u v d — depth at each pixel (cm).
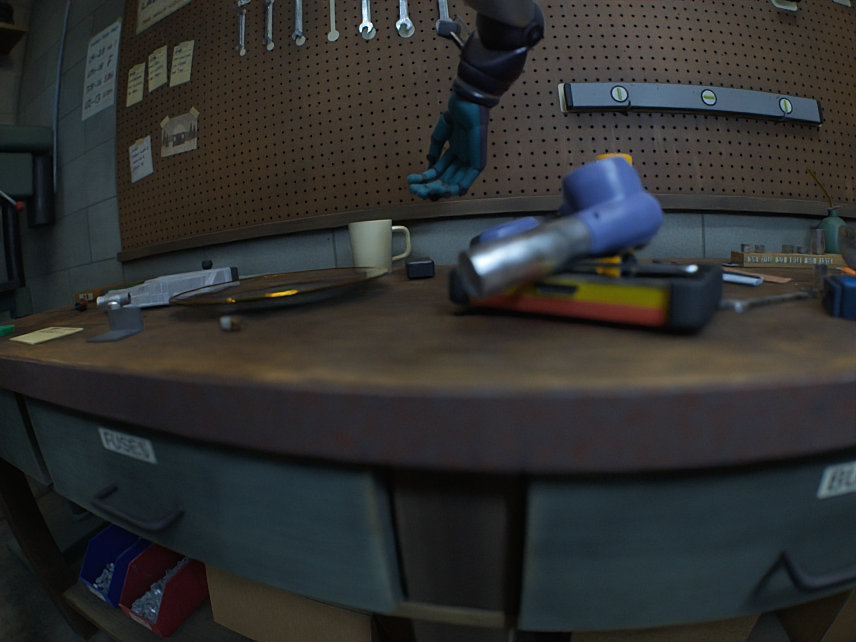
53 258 130.9
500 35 38.3
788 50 58.2
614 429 19.1
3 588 80.0
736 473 20.0
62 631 73.4
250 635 62.8
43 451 41.0
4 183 93.8
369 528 27.2
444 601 30.0
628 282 26.8
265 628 61.7
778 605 20.5
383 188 89.8
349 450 23.1
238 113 94.6
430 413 21.3
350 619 56.7
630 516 22.3
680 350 22.7
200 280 71.3
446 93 81.8
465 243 89.6
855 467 17.3
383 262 78.8
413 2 78.3
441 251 91.3
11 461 47.7
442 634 31.2
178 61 95.9
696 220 75.7
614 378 19.8
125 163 108.1
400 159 87.5
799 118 59.7
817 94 58.5
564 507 23.2
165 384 26.2
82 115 112.2
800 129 62.2
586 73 73.6
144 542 86.0
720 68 64.9
